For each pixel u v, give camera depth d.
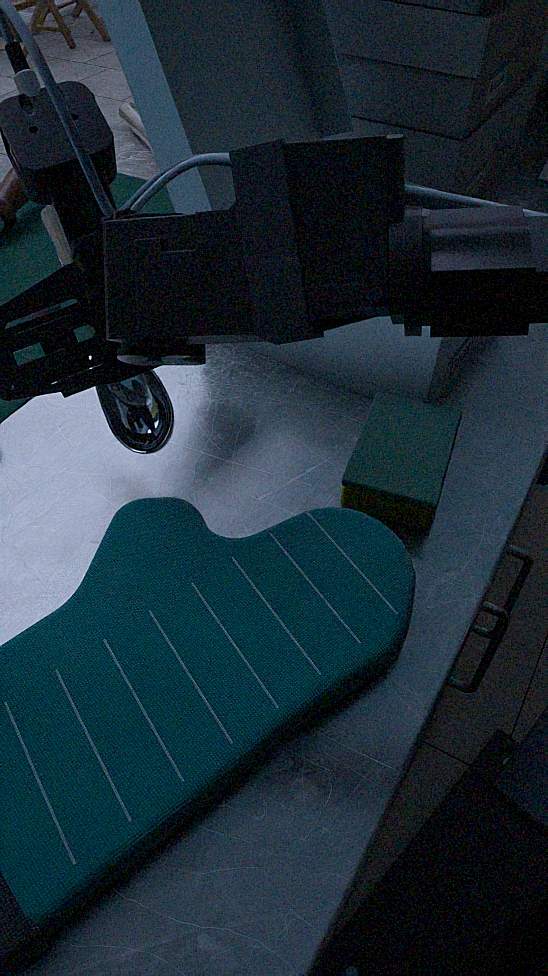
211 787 0.341
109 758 0.345
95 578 0.419
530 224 0.251
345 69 0.684
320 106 0.674
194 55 0.551
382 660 0.392
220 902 0.323
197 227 0.252
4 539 0.467
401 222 0.239
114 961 0.305
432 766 1.252
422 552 0.467
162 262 0.256
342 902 0.326
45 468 0.513
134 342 0.269
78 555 0.460
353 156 0.238
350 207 0.241
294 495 0.499
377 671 0.394
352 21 0.648
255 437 0.539
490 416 0.561
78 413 0.554
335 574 0.424
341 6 0.644
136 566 0.425
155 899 0.324
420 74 0.653
